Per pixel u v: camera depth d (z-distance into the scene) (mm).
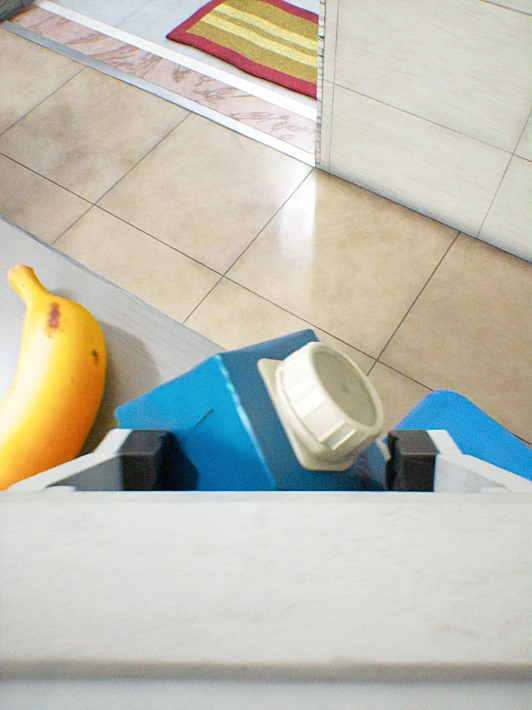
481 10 870
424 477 128
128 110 1511
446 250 1243
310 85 1518
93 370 256
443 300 1179
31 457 230
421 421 579
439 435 137
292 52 1599
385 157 1227
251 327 1164
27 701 57
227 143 1435
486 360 1107
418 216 1294
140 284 1228
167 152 1426
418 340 1134
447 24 918
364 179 1318
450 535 81
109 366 287
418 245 1253
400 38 988
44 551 77
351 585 71
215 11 1707
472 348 1121
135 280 1234
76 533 82
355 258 1242
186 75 1569
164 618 65
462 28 909
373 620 65
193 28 1667
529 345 1120
